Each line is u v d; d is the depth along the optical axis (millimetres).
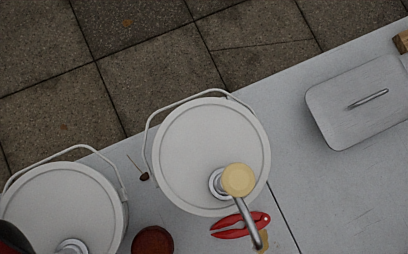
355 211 887
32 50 1685
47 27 1712
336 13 1815
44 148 1599
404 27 995
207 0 1788
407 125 939
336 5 1824
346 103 868
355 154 916
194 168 695
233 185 504
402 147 927
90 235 660
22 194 667
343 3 1828
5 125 1609
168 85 1690
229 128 715
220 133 712
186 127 710
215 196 680
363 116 864
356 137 855
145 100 1669
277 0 1810
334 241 870
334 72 956
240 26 1770
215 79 1709
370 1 1840
